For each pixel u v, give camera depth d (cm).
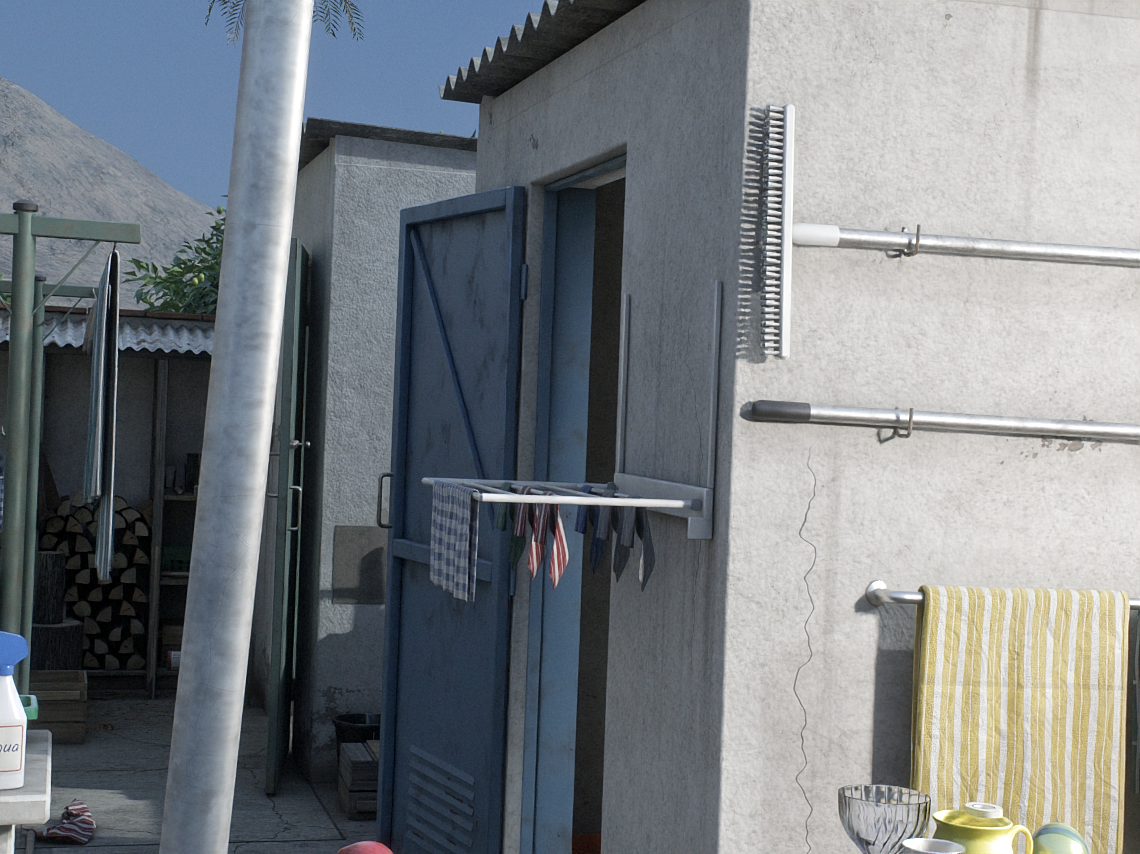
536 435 535.7
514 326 535.4
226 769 76.1
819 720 372.7
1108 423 384.6
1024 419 379.7
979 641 371.3
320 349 806.0
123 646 1002.4
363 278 790.1
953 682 370.3
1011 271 383.0
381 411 792.7
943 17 378.2
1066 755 377.2
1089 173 387.4
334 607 788.2
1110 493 389.5
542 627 537.9
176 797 75.7
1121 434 384.7
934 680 368.9
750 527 368.5
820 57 371.4
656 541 410.6
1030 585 384.8
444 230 592.3
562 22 482.0
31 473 728.2
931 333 378.5
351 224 788.6
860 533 374.7
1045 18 384.3
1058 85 385.2
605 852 439.7
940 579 379.4
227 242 76.3
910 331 377.2
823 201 371.9
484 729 549.1
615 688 436.4
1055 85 385.1
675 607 396.7
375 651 793.0
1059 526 386.5
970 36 379.9
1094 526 388.6
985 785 372.1
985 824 247.0
